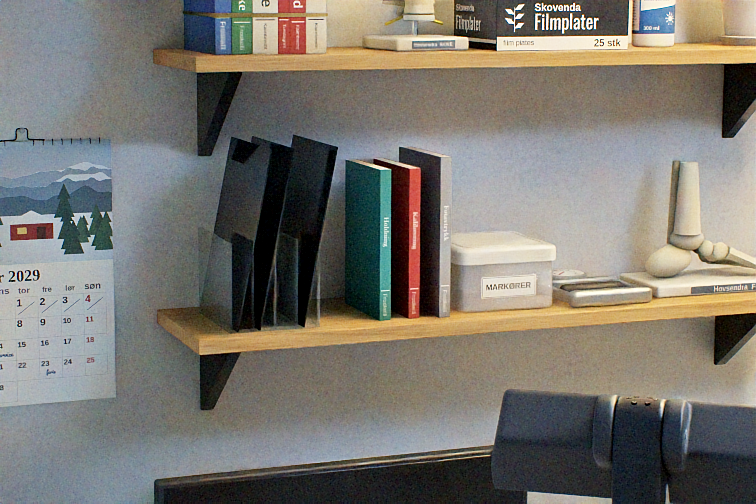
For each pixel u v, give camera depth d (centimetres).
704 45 260.0
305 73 248.8
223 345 227.0
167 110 242.3
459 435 266.0
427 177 242.1
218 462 252.6
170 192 244.2
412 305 239.9
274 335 229.4
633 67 267.6
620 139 268.6
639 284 260.6
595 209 268.8
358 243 244.6
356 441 260.0
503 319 241.1
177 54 228.2
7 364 239.0
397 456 240.2
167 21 240.5
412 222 238.1
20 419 241.2
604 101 266.6
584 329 271.2
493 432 268.1
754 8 256.3
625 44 245.4
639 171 270.6
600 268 270.6
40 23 234.4
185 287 247.0
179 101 242.8
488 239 250.8
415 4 238.8
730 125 272.3
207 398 246.6
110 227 241.4
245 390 252.5
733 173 276.8
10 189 235.7
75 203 239.2
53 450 243.6
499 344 266.2
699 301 253.7
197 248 246.8
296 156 243.5
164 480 228.4
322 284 254.4
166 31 240.7
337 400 257.9
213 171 246.0
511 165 262.6
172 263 245.8
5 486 241.9
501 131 261.2
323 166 233.1
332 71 250.2
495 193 262.3
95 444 245.6
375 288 239.3
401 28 253.0
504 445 145.4
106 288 242.5
